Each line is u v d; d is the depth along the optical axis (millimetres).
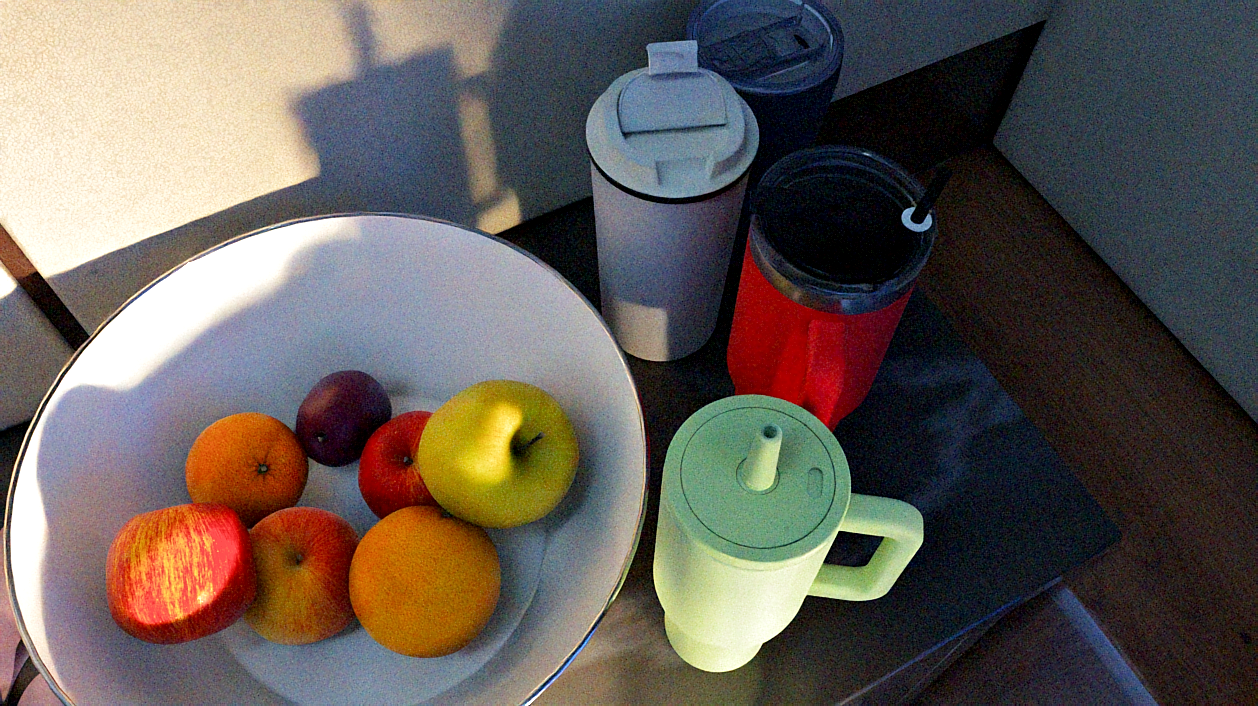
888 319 460
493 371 588
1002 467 614
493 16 541
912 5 716
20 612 431
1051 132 869
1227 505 764
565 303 534
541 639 493
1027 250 890
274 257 553
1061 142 863
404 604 474
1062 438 791
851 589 475
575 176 681
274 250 551
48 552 465
